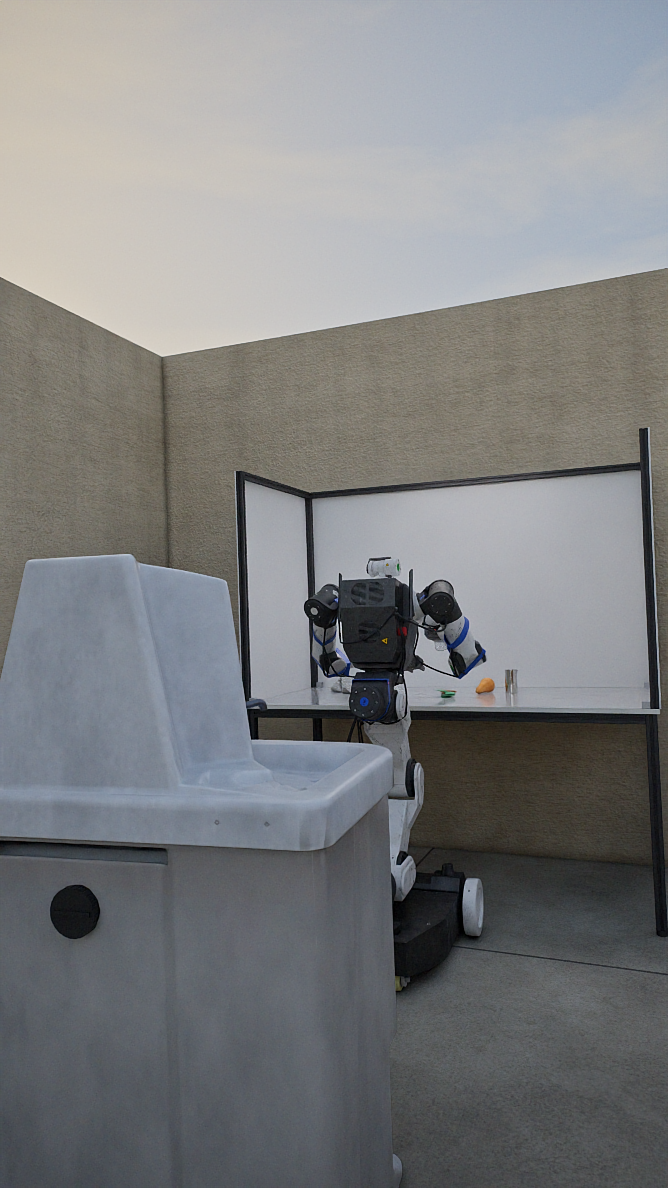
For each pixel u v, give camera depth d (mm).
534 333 4038
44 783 1506
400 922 2761
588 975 2716
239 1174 1393
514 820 4049
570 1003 2531
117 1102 1476
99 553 4226
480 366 4135
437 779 4195
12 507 3680
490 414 4114
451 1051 2279
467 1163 1830
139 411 4602
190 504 4754
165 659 1631
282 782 1737
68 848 1570
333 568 4340
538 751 4010
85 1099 1495
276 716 3572
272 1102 1373
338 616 2974
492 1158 1844
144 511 4606
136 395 4582
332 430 4430
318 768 1910
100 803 1452
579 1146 1877
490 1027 2400
